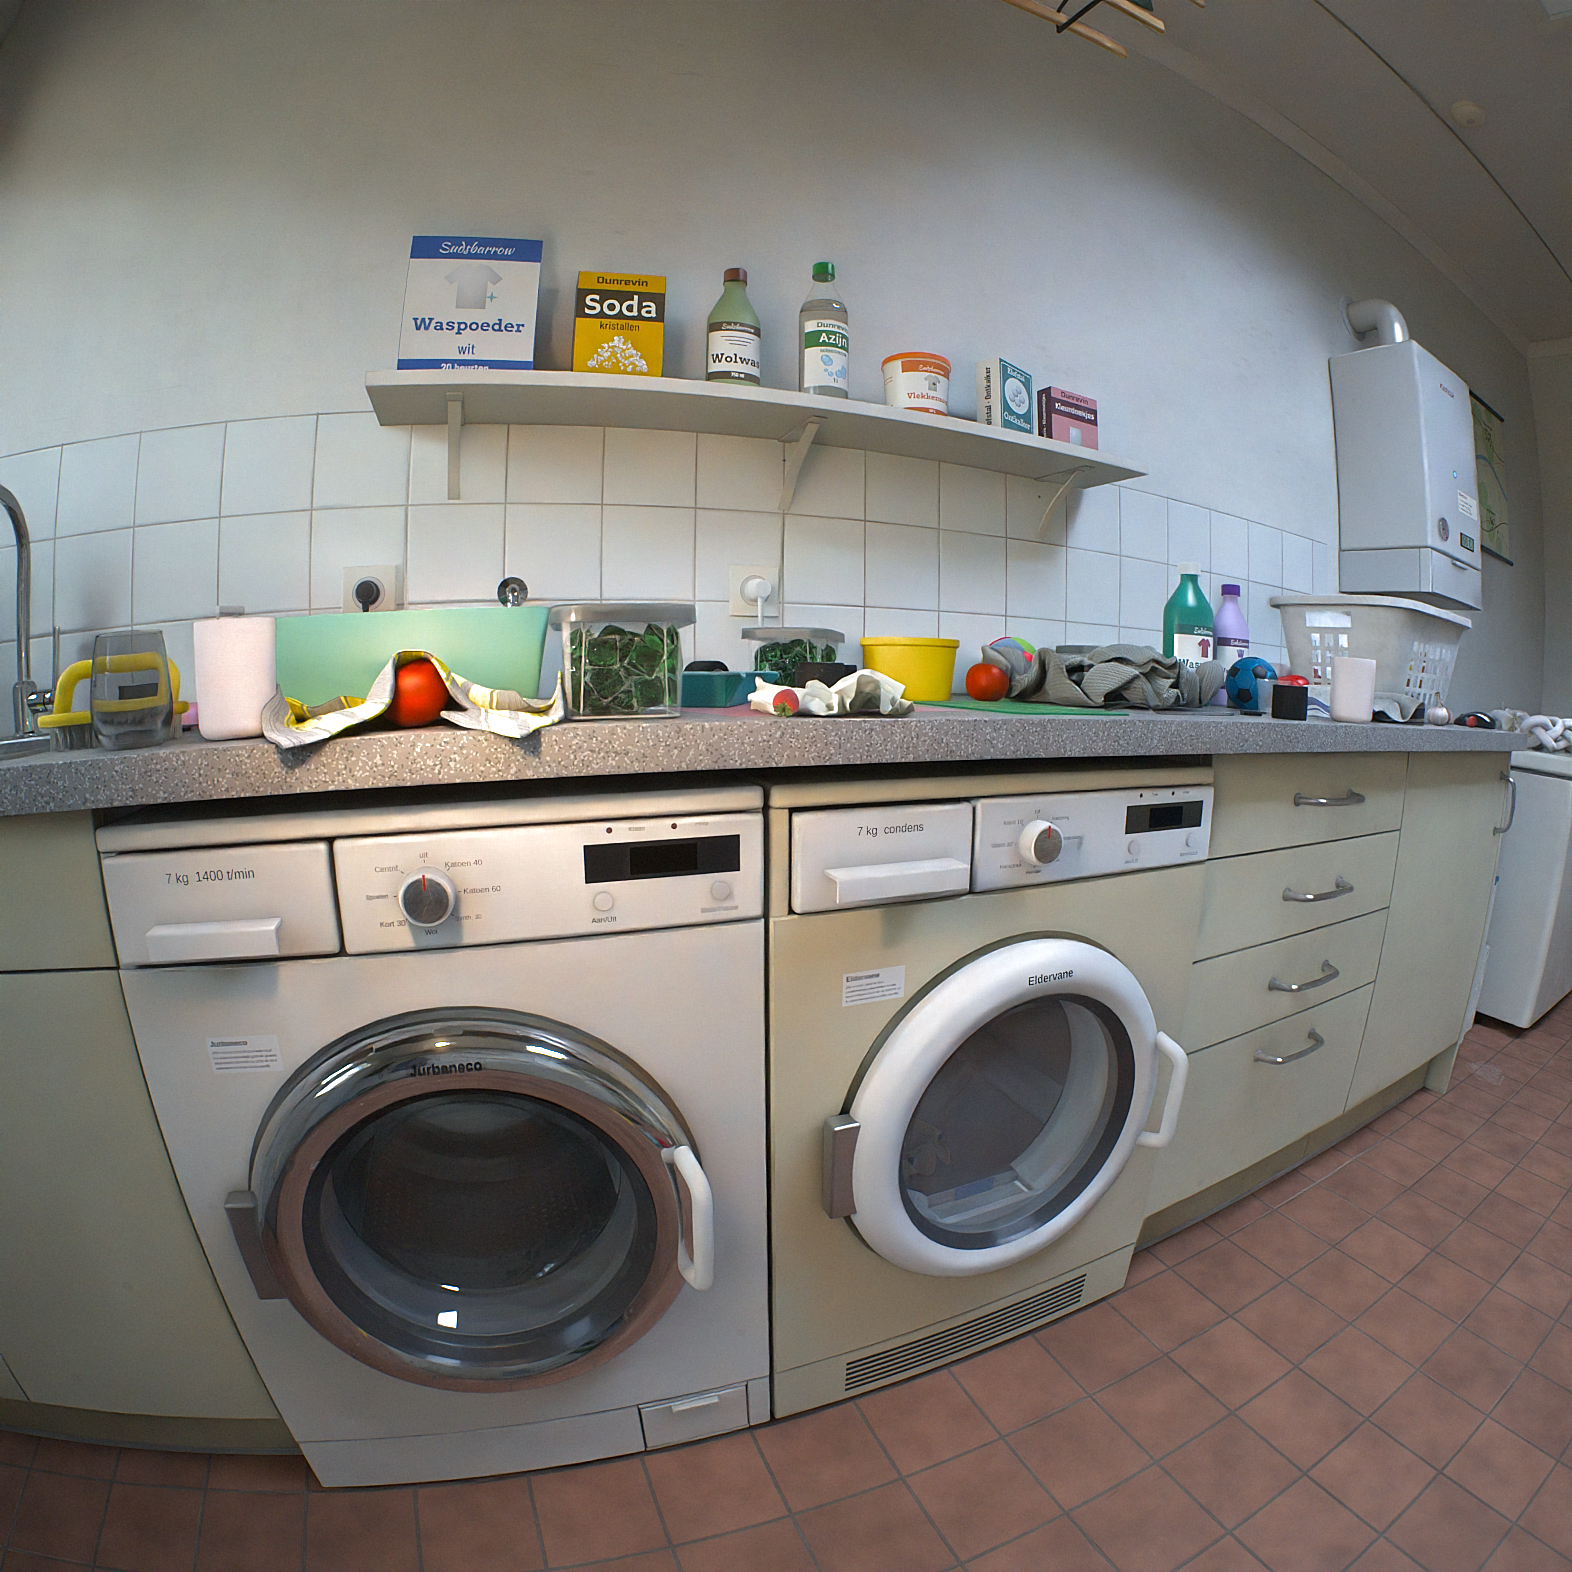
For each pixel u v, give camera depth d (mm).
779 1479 801
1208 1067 1077
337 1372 655
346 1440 671
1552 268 1695
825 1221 845
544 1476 774
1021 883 853
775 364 1231
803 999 781
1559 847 1643
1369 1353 867
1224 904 1019
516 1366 689
